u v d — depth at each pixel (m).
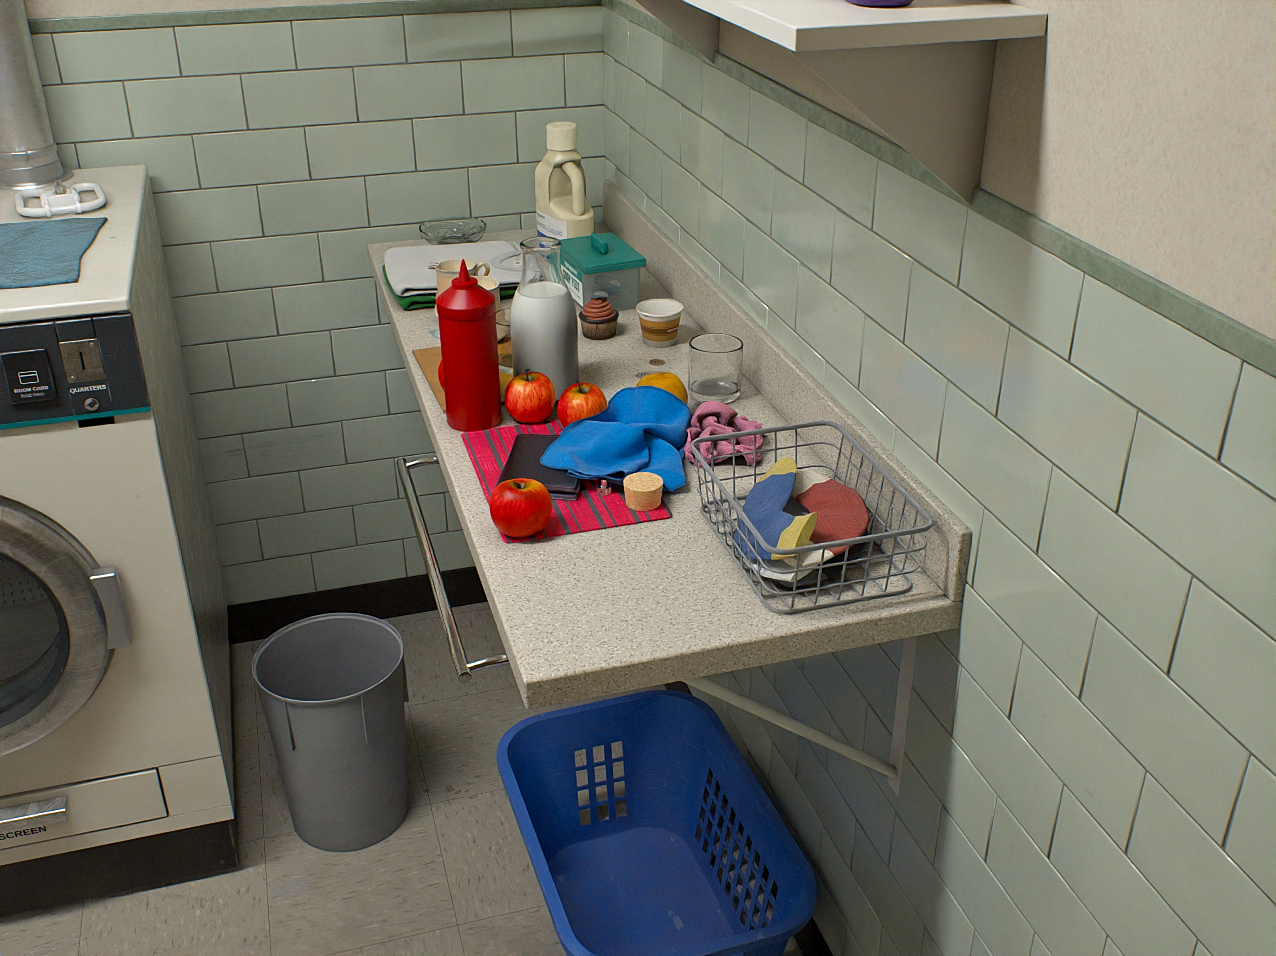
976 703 1.427
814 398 1.711
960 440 1.379
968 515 1.385
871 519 1.581
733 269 1.981
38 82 2.185
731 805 2.145
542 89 2.521
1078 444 1.171
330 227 2.524
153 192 2.401
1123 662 1.152
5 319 1.707
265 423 2.670
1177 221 1.009
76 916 2.193
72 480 1.835
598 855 2.305
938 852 1.573
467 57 2.452
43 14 2.220
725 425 1.763
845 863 1.881
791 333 1.792
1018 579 1.305
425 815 2.403
